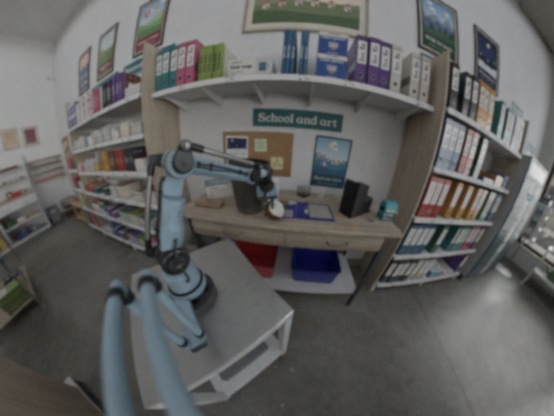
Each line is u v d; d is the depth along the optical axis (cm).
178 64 58.5
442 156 66.4
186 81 64.4
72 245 86.4
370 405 36.7
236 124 100.1
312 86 68.6
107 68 63.9
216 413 30.3
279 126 99.0
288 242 78.0
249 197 71.9
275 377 56.3
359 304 108.7
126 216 104.2
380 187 114.8
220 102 90.8
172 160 23.6
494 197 72.9
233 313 35.6
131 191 100.3
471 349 44.2
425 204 80.7
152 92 64.1
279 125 98.7
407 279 115.0
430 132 66.9
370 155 104.4
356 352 70.9
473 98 46.7
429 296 105.2
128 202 93.5
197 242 84.2
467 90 46.4
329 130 98.2
